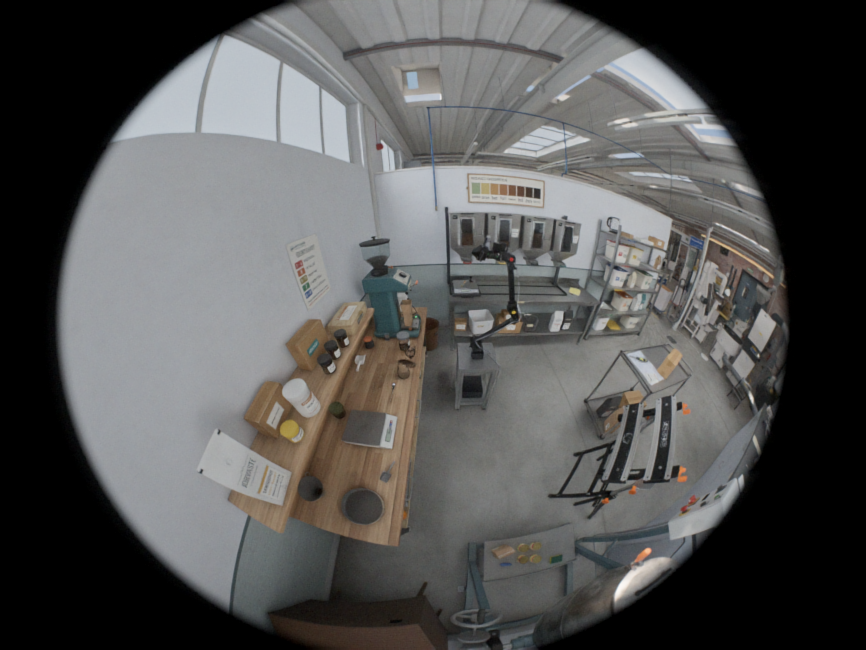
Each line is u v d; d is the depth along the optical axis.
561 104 1.192
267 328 0.718
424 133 3.205
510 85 1.076
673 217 4.238
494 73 0.900
